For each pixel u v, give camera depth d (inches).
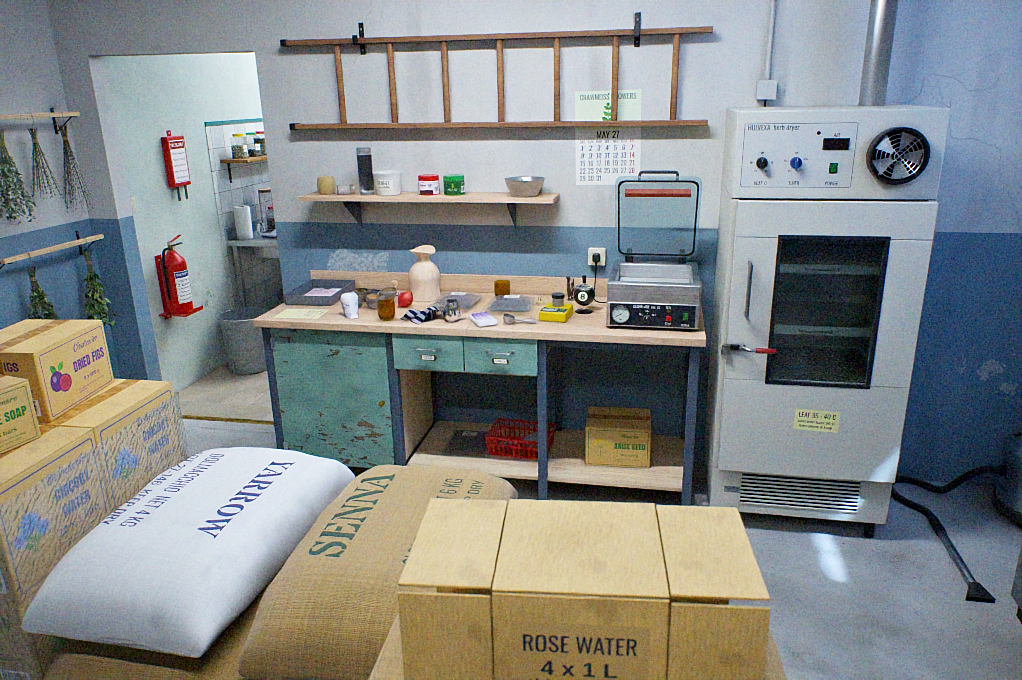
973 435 140.27
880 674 97.37
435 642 34.75
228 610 65.04
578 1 130.16
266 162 231.80
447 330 127.32
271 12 140.87
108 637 64.30
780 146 109.10
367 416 136.92
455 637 34.56
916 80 124.11
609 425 136.56
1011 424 138.33
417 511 71.99
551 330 124.94
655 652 33.85
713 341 136.70
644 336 121.12
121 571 65.80
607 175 138.27
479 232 146.34
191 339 198.98
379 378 134.02
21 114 137.74
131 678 65.75
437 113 140.76
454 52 136.76
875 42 116.45
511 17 133.05
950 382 138.08
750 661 33.56
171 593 63.98
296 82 144.08
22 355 77.32
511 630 34.15
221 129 207.85
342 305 133.34
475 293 148.75
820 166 108.91
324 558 64.98
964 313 133.91
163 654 66.52
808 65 126.44
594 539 37.25
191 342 199.04
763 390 119.39
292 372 137.07
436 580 34.34
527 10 132.19
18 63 143.06
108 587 65.09
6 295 142.56
